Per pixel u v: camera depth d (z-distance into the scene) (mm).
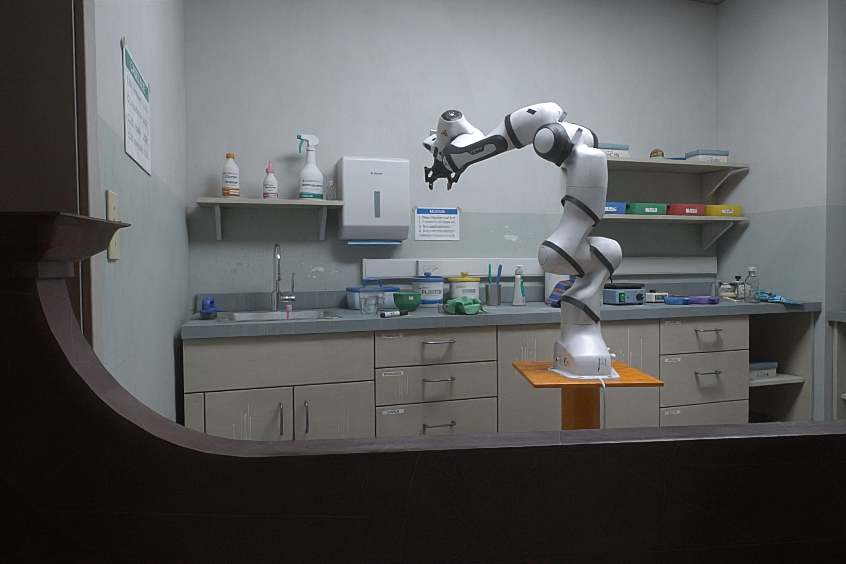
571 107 2776
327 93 2433
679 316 2278
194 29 2275
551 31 2734
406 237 2449
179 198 1991
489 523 293
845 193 2504
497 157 2669
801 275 2587
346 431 1912
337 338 1895
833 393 2501
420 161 2561
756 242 2812
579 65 2783
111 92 993
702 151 2786
